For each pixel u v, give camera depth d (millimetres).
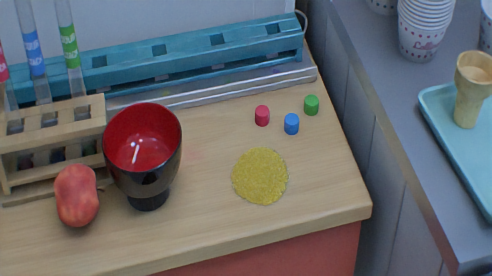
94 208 869
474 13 1042
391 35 1005
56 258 868
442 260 819
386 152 962
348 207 924
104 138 883
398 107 901
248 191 933
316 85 1090
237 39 1065
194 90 1041
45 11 1041
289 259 971
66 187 854
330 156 986
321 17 1192
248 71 1094
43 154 947
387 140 904
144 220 909
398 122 882
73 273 853
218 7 1124
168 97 1032
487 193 797
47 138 887
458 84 832
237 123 1032
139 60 1030
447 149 829
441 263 823
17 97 997
